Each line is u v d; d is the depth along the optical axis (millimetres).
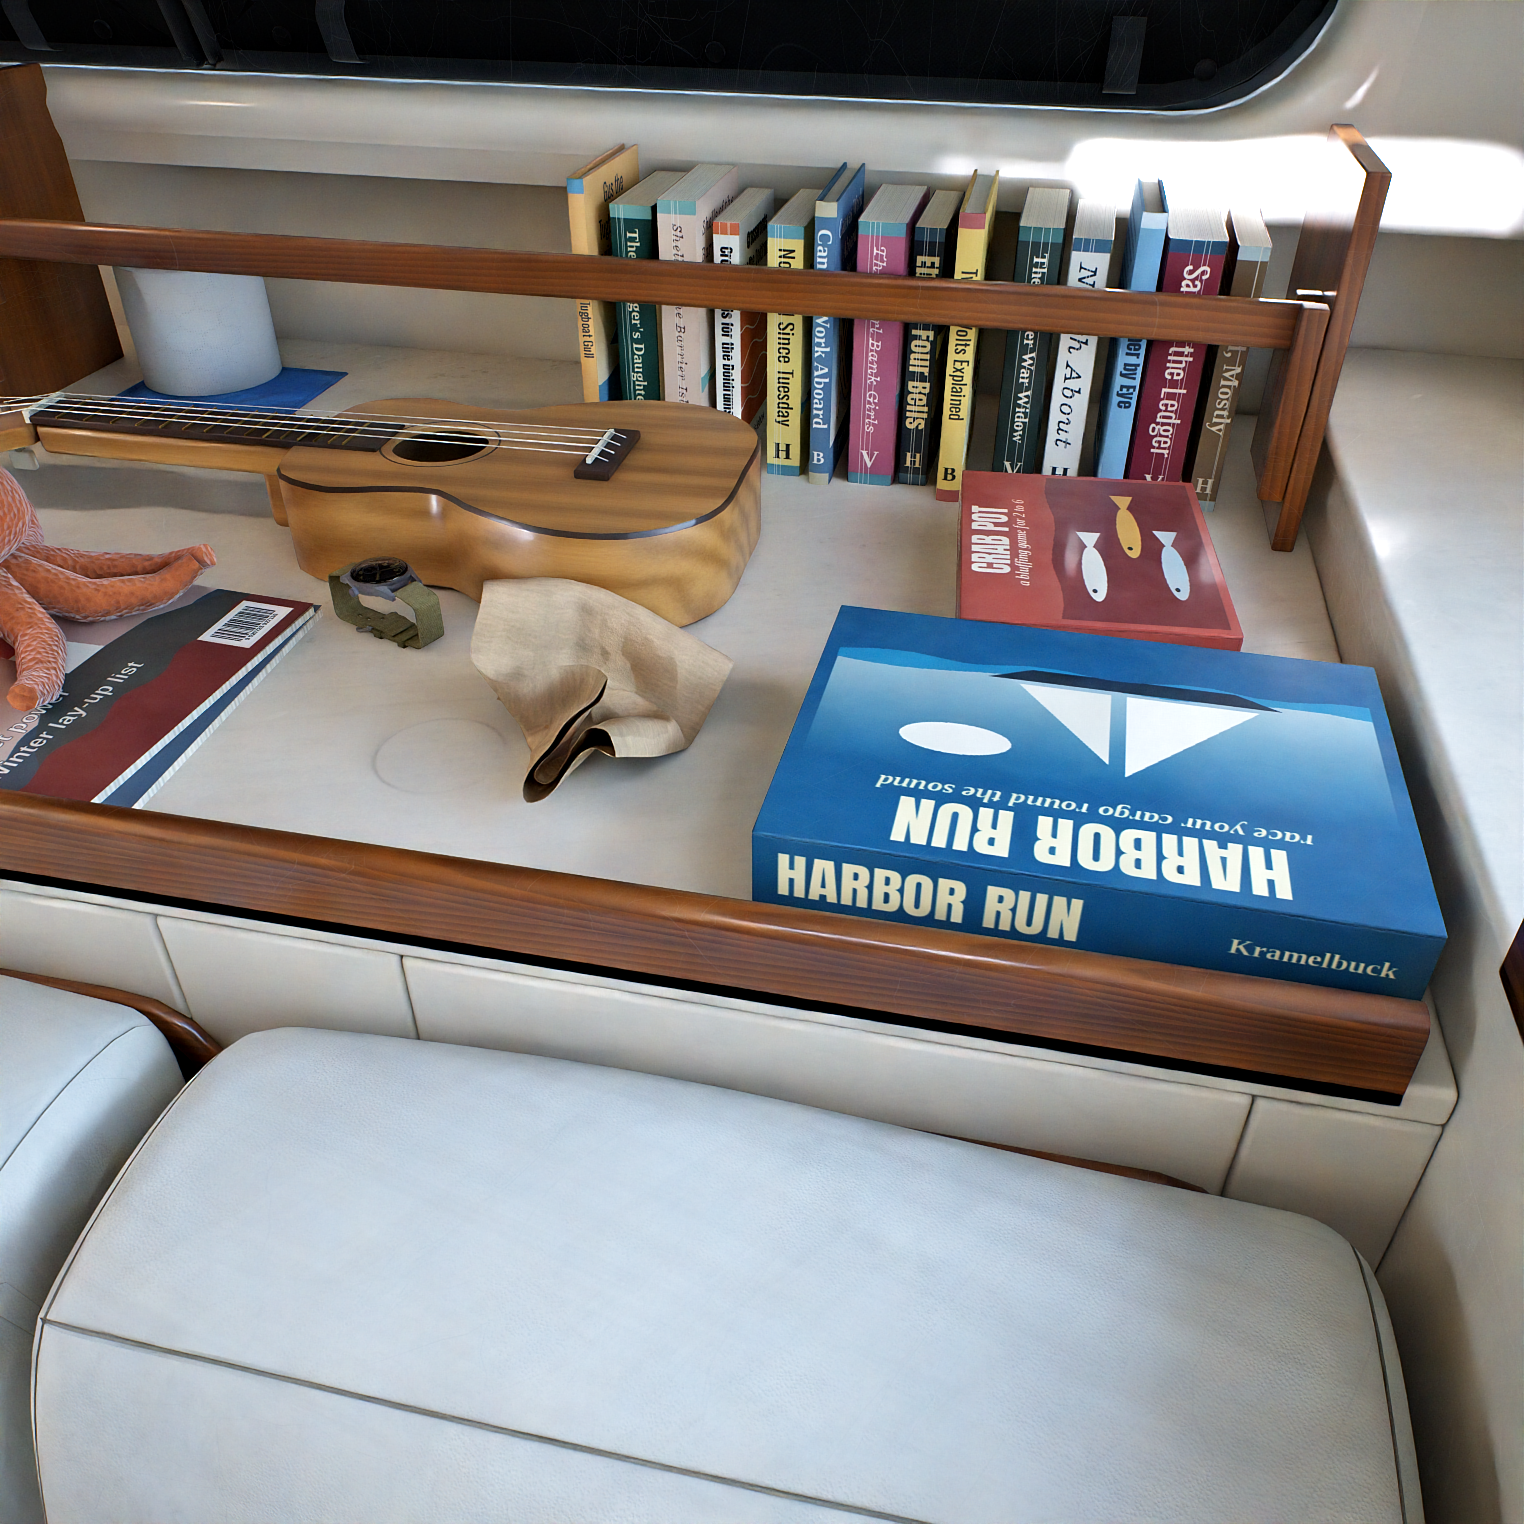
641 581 724
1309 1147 512
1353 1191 521
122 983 617
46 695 646
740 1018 540
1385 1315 458
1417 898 496
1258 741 581
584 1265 452
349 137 983
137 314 1027
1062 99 912
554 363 1133
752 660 729
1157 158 874
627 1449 413
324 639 745
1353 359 972
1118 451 863
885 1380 425
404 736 666
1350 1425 416
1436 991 522
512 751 656
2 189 986
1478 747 559
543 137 952
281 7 971
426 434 858
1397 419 872
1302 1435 415
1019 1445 412
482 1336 437
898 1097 546
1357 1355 434
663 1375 426
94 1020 563
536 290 865
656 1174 481
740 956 518
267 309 1077
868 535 860
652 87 967
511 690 619
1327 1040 478
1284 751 575
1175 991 482
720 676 655
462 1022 579
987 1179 490
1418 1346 493
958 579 750
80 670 695
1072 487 818
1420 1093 484
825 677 623
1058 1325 440
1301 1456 410
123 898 580
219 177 1117
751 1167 486
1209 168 871
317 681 709
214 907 570
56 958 617
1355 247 732
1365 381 933
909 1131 523
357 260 879
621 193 917
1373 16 780
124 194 1144
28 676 645
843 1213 471
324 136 987
